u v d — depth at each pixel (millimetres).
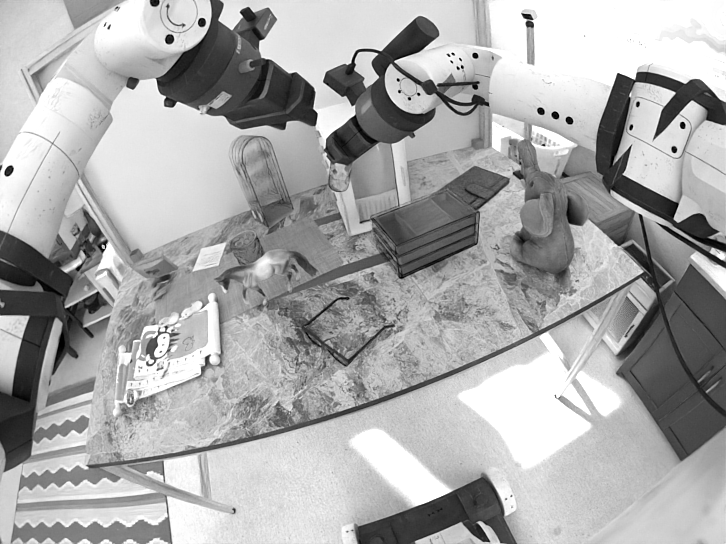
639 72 175
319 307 783
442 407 1337
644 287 1029
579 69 1178
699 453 72
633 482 880
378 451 1244
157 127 841
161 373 677
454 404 1336
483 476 996
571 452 1065
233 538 1005
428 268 817
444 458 1178
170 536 985
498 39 1603
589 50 1055
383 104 370
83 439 1338
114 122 763
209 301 855
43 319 133
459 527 510
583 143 258
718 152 128
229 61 235
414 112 330
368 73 956
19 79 1001
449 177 1103
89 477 1165
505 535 791
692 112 145
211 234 1097
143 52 161
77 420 1434
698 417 738
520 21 1351
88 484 1134
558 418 1183
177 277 961
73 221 1607
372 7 799
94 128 161
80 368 1747
